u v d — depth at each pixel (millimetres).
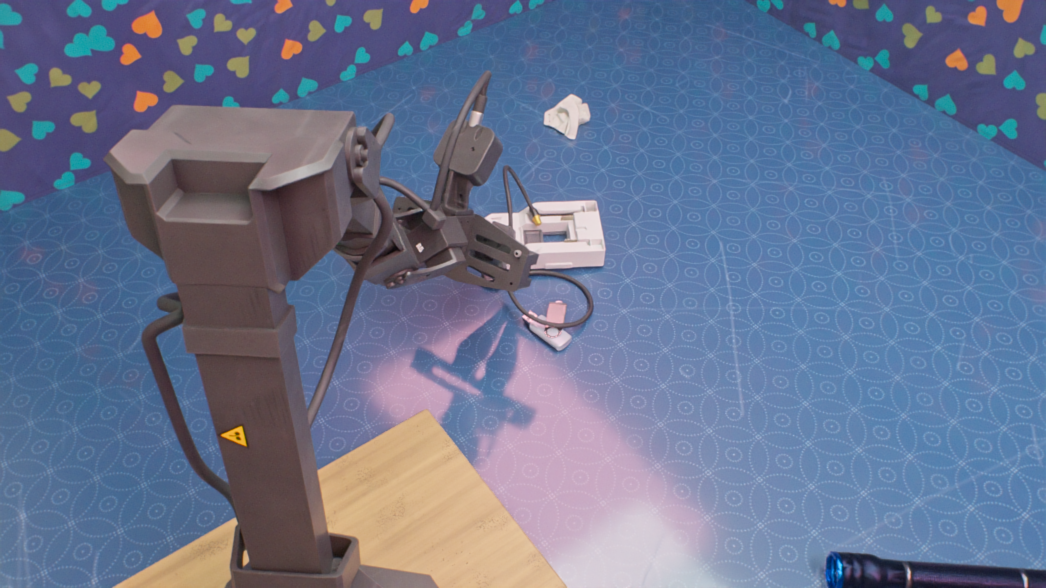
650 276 940
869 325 892
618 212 1009
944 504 755
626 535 738
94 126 1020
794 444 797
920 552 726
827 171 1056
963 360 861
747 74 1196
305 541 469
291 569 484
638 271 945
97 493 767
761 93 1166
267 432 424
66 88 973
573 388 841
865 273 941
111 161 361
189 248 364
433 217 714
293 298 922
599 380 847
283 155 363
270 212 362
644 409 824
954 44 1078
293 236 381
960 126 1115
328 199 370
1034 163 1061
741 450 793
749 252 964
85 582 713
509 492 766
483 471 780
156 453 795
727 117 1130
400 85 1183
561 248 927
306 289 930
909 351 869
